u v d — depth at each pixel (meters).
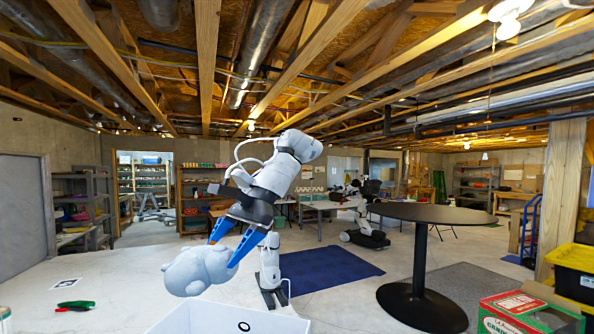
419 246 1.706
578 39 0.959
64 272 1.130
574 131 1.857
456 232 3.881
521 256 2.512
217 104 2.678
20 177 1.139
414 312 1.627
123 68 1.205
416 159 6.240
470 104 1.590
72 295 0.923
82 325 0.744
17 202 1.116
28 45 1.199
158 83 2.038
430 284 2.092
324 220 4.792
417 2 1.017
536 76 1.289
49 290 0.960
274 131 3.111
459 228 4.154
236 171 0.376
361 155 5.458
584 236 1.841
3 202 1.045
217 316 0.503
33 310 0.823
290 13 1.127
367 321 1.573
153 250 1.446
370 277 2.226
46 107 1.959
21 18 0.840
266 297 0.876
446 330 1.468
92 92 1.902
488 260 2.661
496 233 3.826
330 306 1.747
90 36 0.918
